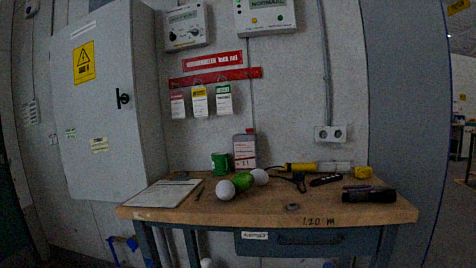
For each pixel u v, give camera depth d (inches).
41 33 43.77
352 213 20.45
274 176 34.99
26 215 59.72
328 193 26.29
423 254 37.46
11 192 54.44
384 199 21.04
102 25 30.93
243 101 38.21
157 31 37.71
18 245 54.54
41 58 45.87
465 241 51.19
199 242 48.64
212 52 36.88
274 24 30.90
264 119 38.27
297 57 34.06
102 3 34.64
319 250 23.84
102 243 57.57
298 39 33.11
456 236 55.55
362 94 33.16
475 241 48.93
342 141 34.39
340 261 39.47
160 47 38.53
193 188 32.49
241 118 39.12
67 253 65.20
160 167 41.55
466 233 54.85
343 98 34.17
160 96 41.30
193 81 38.64
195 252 45.69
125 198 39.26
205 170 43.41
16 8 43.64
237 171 38.78
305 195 26.49
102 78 33.66
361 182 28.68
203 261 45.27
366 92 32.89
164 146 43.15
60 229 62.18
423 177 33.83
